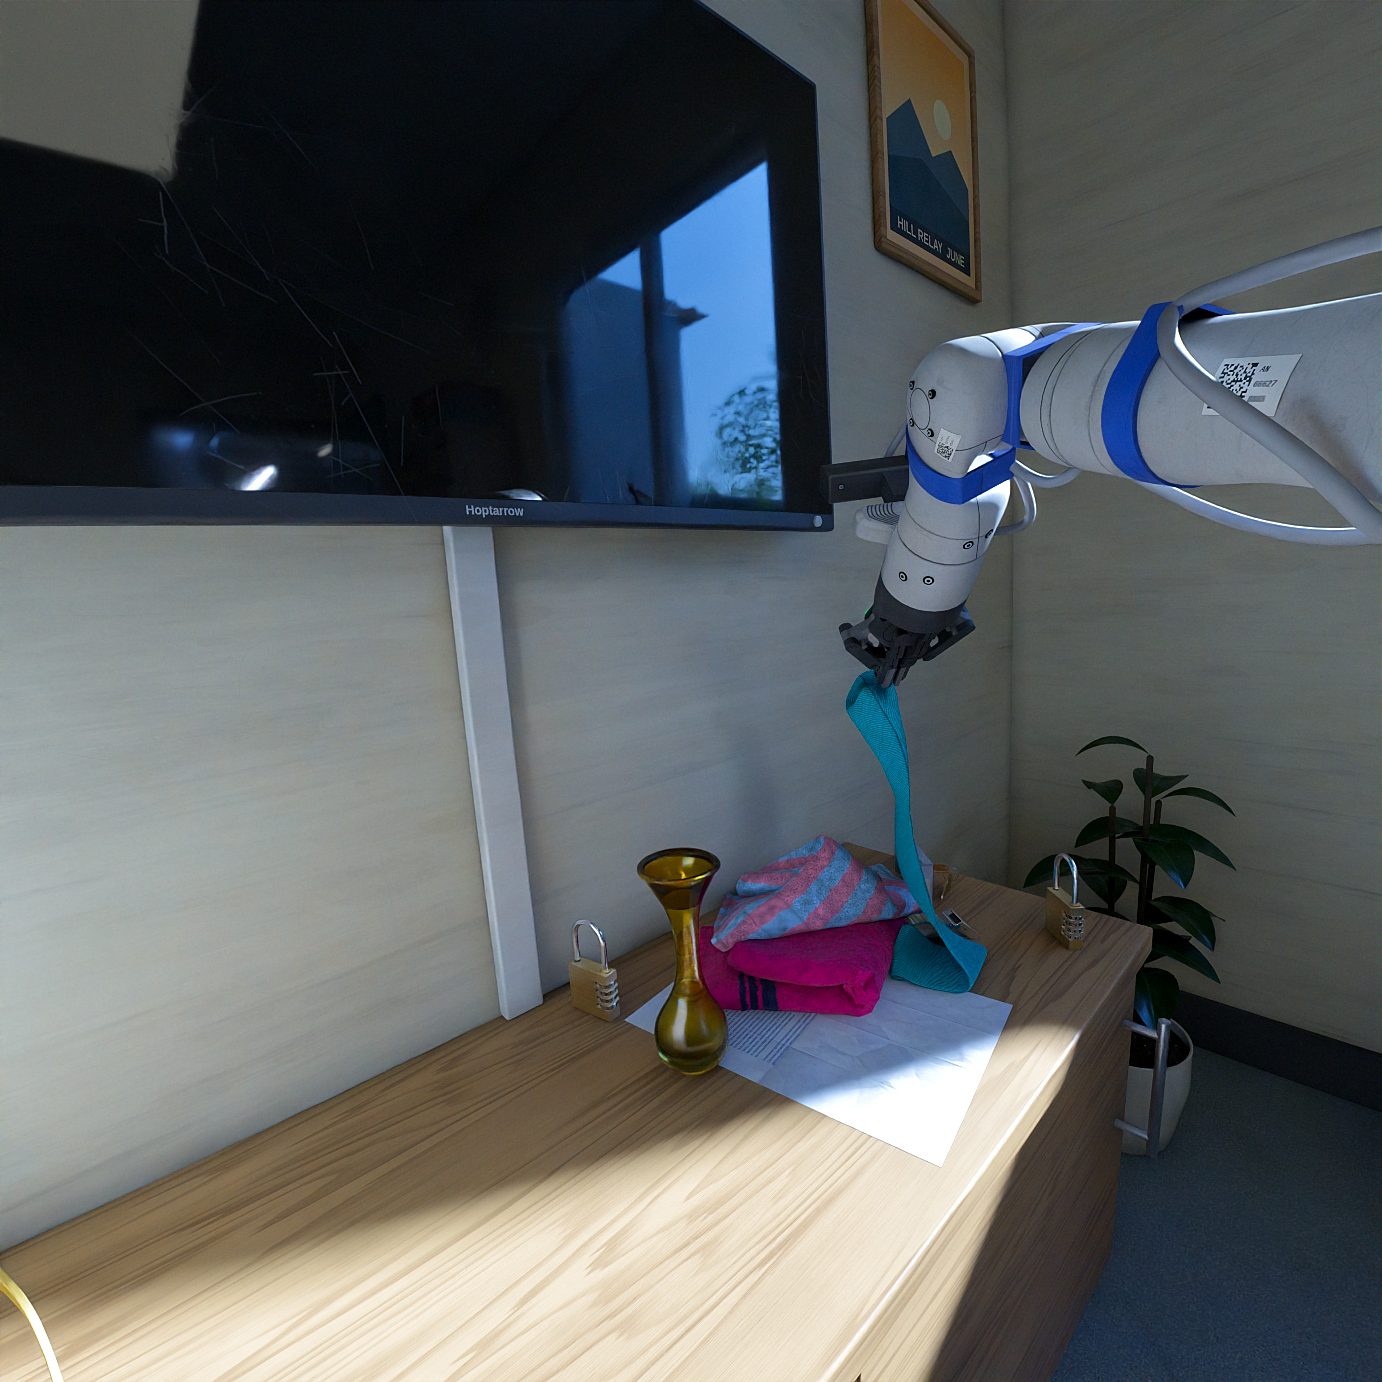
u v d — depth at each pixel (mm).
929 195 1036
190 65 372
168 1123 459
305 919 515
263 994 497
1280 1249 821
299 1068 518
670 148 616
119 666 427
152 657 438
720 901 835
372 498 466
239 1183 450
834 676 963
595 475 589
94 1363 330
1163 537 1152
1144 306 1116
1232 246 1013
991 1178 442
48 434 347
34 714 399
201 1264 389
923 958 679
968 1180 424
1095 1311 775
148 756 441
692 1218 412
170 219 374
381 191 451
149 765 441
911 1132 467
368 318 453
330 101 424
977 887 834
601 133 565
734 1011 620
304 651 502
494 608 585
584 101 551
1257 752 1094
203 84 377
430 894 583
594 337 577
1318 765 1035
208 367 394
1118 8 1062
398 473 476
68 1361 331
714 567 786
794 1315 349
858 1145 460
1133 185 1096
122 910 436
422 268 475
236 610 470
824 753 960
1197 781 1167
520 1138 484
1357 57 865
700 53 631
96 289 355
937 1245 392
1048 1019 576
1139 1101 959
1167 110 1041
